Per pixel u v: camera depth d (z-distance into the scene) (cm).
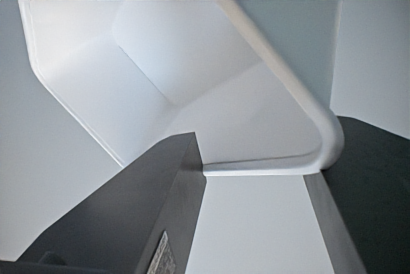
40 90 27.0
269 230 24.4
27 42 15.1
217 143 11.2
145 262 5.3
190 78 18.1
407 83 22.8
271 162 7.6
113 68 21.2
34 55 16.8
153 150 10.0
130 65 21.5
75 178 26.6
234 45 13.7
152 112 21.7
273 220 24.3
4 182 27.6
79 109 20.3
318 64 6.2
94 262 5.4
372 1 23.0
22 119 27.3
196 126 15.1
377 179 5.3
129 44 20.3
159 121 21.6
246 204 24.6
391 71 22.9
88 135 26.4
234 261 24.8
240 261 24.8
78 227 6.8
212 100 15.9
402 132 22.9
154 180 7.8
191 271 25.3
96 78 20.8
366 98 23.2
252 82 12.5
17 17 27.1
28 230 27.4
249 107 11.0
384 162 5.7
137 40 19.3
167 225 6.7
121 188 8.0
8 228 27.7
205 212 25.1
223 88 15.6
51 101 26.8
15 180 27.5
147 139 21.3
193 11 14.0
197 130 14.5
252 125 9.8
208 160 10.9
